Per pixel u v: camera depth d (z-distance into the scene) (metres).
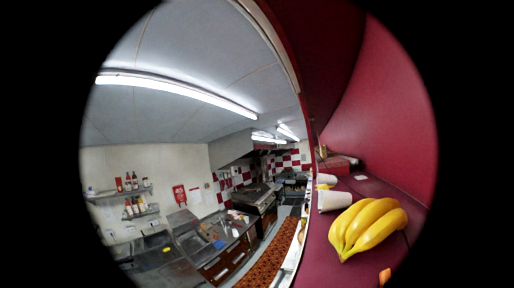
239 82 0.443
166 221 0.895
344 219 0.105
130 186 0.472
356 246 0.051
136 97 0.205
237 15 0.090
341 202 0.192
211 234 1.117
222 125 1.091
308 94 0.606
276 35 0.165
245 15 0.090
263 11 0.076
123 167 0.486
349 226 0.085
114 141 0.325
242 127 1.310
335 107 0.807
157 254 0.295
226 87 0.463
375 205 0.070
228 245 0.920
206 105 0.598
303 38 0.177
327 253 0.092
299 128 1.773
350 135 0.605
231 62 0.295
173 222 0.658
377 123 0.232
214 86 0.429
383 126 0.192
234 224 1.403
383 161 0.217
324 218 0.195
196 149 1.659
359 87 0.282
